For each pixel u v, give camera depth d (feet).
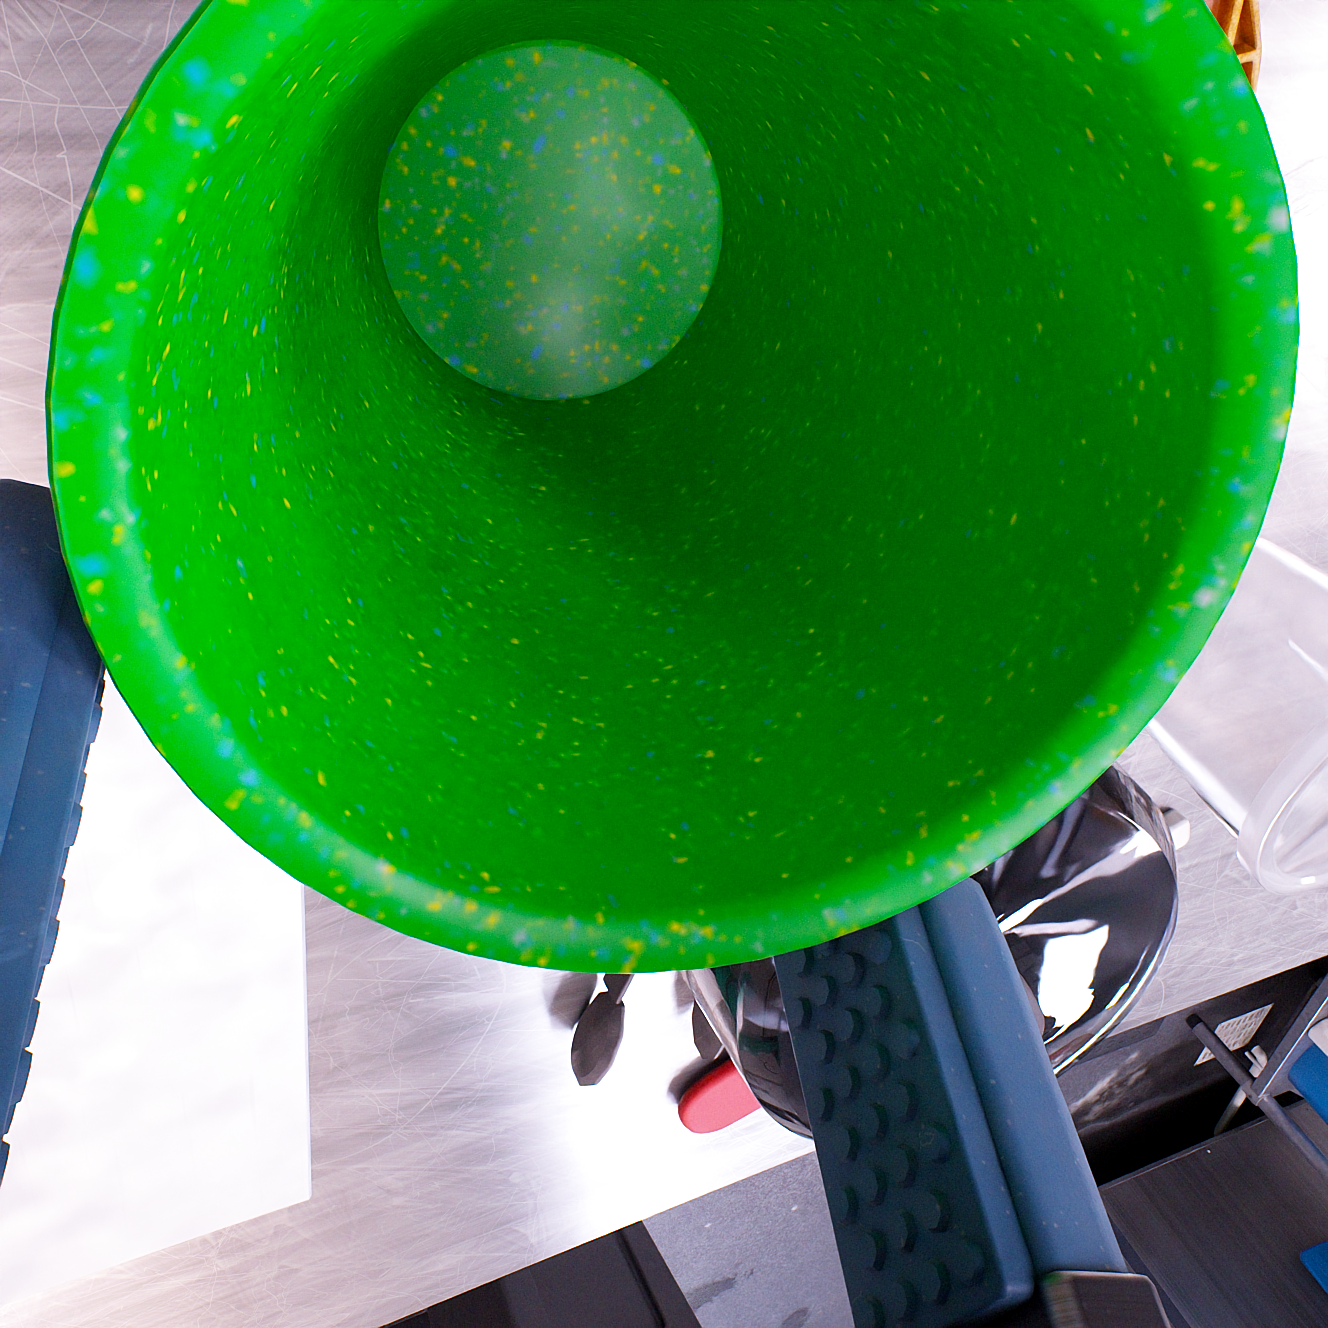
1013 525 0.387
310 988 1.751
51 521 0.313
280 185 0.340
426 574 0.446
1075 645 0.355
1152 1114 12.614
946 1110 0.329
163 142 0.242
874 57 0.361
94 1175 1.704
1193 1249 11.282
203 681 0.301
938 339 0.424
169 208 0.250
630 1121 2.358
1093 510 0.357
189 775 0.303
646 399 0.592
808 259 0.506
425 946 1.799
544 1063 2.116
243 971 1.581
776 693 0.423
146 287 0.257
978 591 0.392
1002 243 0.373
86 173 1.024
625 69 0.545
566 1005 2.039
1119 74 0.275
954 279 0.407
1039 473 0.378
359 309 0.512
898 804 0.371
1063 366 0.364
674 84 0.542
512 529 0.505
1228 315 0.299
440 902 0.339
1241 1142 12.114
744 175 0.542
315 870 0.323
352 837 0.328
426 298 0.575
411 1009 1.875
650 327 0.598
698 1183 2.636
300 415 0.411
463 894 0.342
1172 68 0.268
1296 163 1.561
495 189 0.559
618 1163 2.438
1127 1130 12.604
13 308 1.063
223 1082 1.697
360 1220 2.173
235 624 0.325
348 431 0.455
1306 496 2.008
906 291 0.439
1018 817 0.356
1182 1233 11.382
